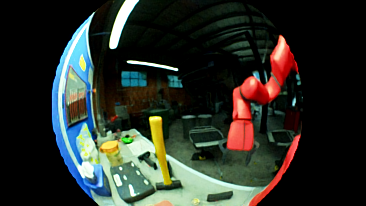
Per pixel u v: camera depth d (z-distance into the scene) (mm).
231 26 2489
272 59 102
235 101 280
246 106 238
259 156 1008
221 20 2077
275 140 498
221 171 1096
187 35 3612
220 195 165
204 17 2190
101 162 380
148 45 4228
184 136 2745
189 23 2730
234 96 292
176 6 1522
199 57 1809
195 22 2621
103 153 509
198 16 2163
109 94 3313
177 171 423
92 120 775
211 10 1634
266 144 1227
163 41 4174
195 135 1322
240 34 1941
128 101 4042
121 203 115
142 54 4517
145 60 4574
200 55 1630
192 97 7696
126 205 117
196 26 2951
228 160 1334
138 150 670
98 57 1071
